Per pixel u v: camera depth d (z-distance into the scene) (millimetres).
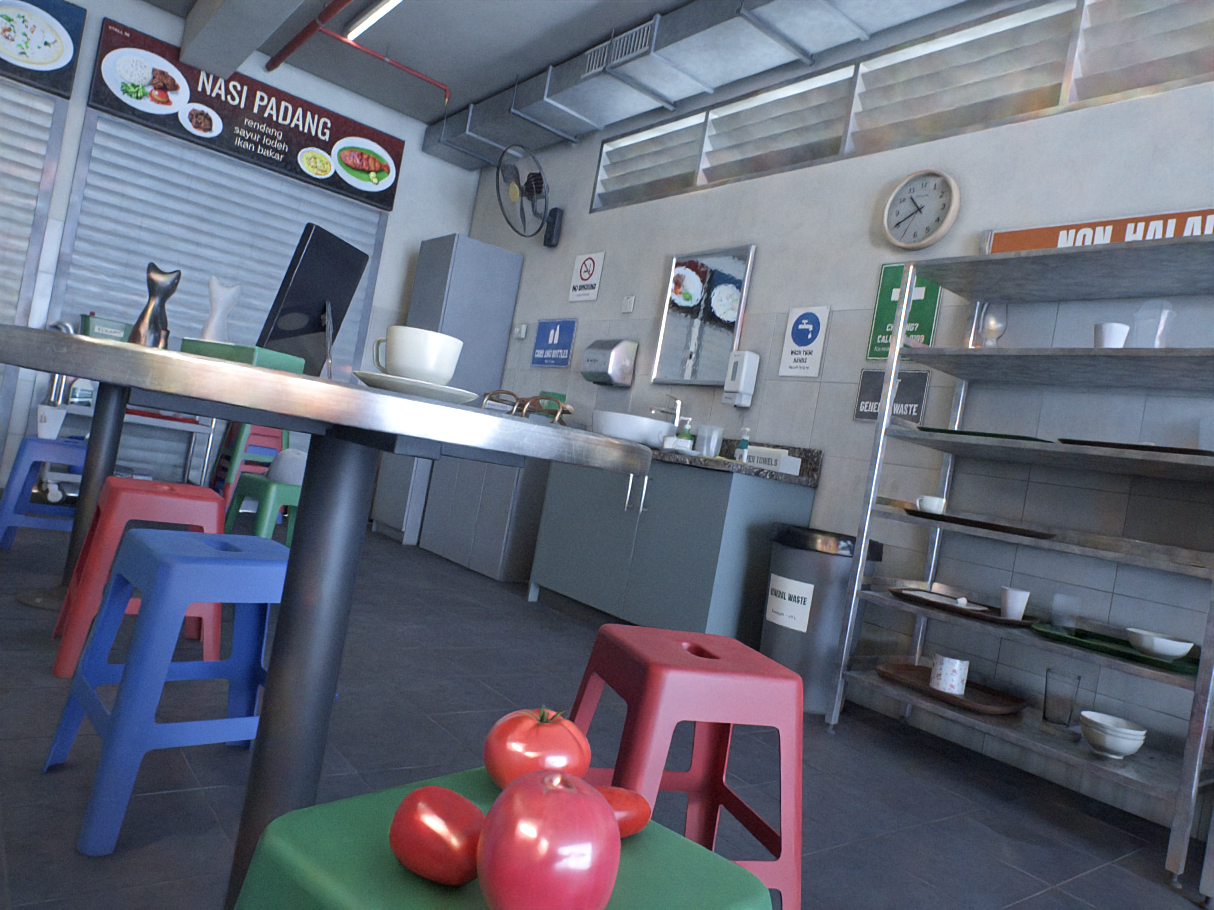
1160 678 1936
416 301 5380
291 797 979
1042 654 2579
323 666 988
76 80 4511
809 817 1883
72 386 4458
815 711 2799
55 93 4425
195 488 2258
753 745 2337
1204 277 2239
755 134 3978
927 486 2961
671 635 1395
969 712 2337
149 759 1585
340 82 5311
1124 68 2663
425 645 2786
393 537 5235
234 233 5072
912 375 3064
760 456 3329
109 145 4631
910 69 3330
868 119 3456
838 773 2226
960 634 2789
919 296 3089
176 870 1238
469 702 2269
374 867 504
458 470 4825
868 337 3246
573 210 5018
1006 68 3024
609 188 4864
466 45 4504
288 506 5283
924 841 1863
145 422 4424
